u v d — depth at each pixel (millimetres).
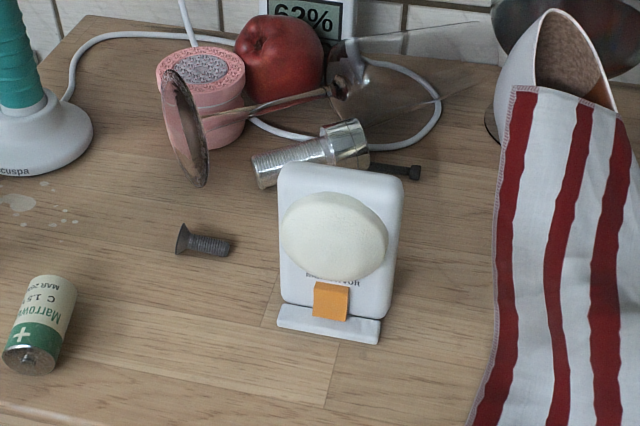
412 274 437
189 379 382
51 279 396
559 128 372
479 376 386
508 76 398
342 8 539
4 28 450
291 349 396
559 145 371
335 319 399
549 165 370
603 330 347
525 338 385
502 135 412
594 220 369
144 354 393
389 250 370
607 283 360
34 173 493
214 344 398
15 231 459
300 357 393
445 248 453
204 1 632
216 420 364
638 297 359
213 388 378
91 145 523
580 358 356
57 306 387
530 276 376
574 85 420
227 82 493
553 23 398
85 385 378
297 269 393
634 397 334
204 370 386
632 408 335
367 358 393
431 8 592
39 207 475
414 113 557
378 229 352
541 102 376
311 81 524
